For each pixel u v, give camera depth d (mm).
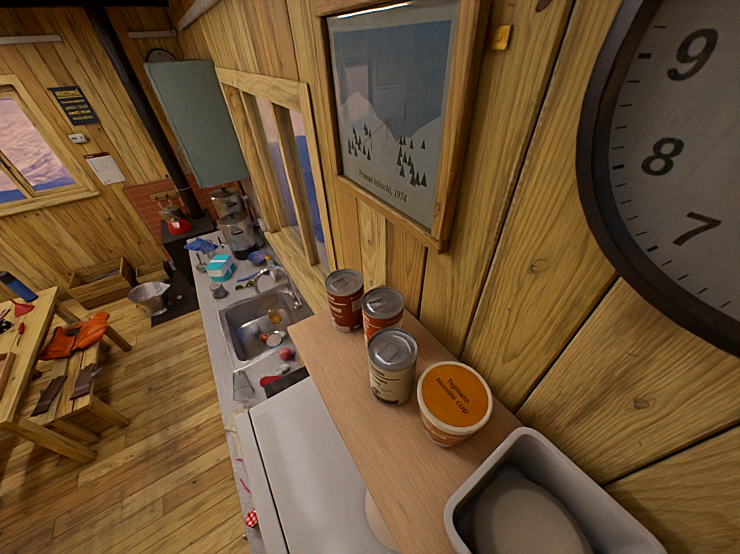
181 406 2203
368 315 443
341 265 882
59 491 1787
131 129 2735
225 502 1721
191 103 1453
